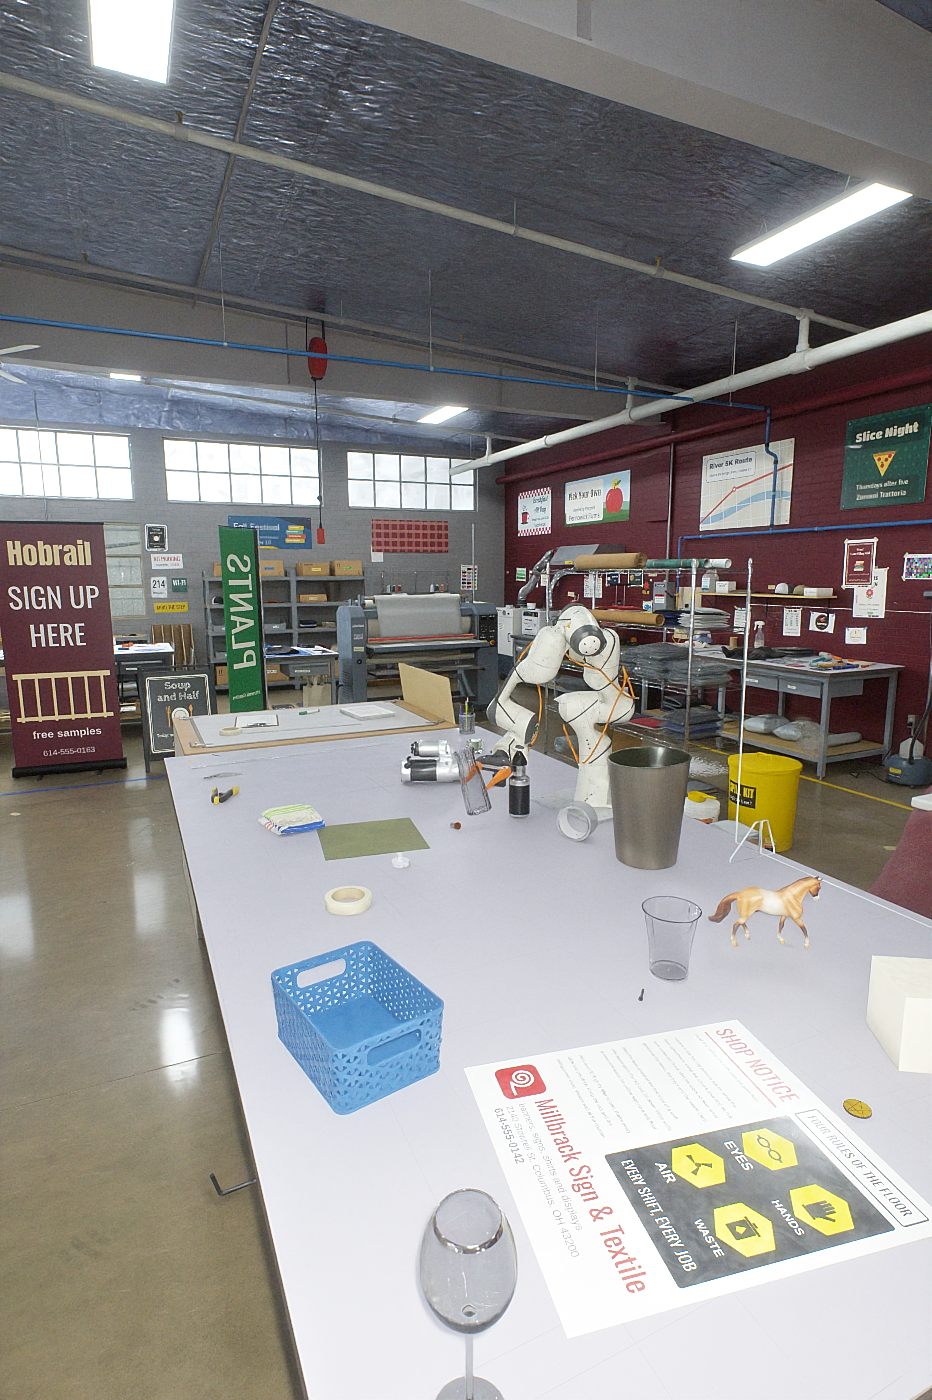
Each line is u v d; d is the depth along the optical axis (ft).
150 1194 6.674
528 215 15.076
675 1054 4.024
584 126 12.154
